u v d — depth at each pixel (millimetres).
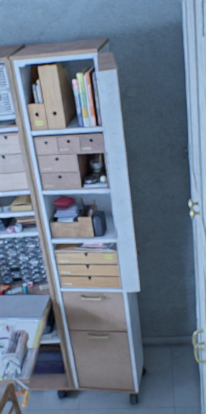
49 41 2780
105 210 2944
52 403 3289
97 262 2788
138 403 3202
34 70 2559
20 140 2536
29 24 2749
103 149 2481
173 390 3260
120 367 3099
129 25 2707
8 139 2651
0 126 2607
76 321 3005
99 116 2416
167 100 2866
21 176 2739
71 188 2613
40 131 2497
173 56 2758
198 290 2346
